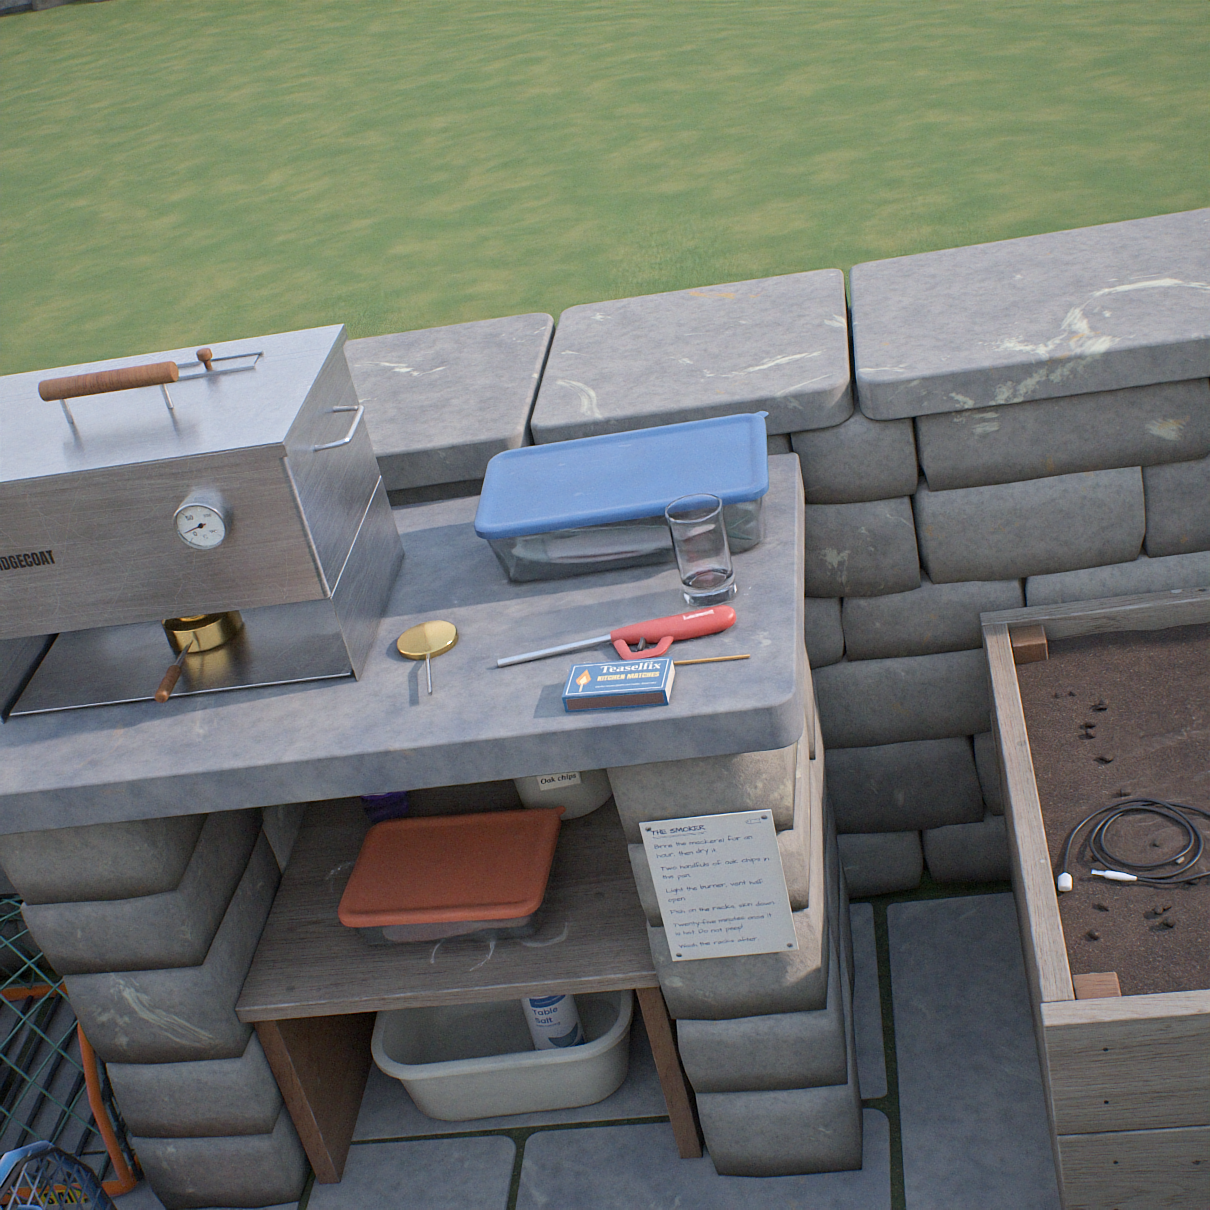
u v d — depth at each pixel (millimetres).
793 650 1997
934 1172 2331
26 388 2234
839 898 2581
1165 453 2376
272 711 2098
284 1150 2453
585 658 2064
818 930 2177
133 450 2005
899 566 2493
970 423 2377
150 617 2089
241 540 2024
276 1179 2463
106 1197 2428
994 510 2436
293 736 2045
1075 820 2160
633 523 2313
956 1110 2409
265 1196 2484
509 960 2300
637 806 2076
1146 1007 1839
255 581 2051
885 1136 2396
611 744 1960
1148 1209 1973
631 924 2313
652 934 2187
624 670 1989
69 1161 2348
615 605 2150
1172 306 2359
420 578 2299
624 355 2568
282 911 2473
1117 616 2453
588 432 2419
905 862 2769
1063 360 2304
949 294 2529
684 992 2224
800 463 2428
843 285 2639
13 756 2125
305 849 2583
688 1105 2374
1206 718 2266
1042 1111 2380
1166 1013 1827
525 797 2527
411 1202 2457
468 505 2445
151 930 2237
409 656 2134
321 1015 2316
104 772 2057
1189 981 1911
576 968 2263
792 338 2505
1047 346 2330
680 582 2166
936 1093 2441
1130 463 2388
